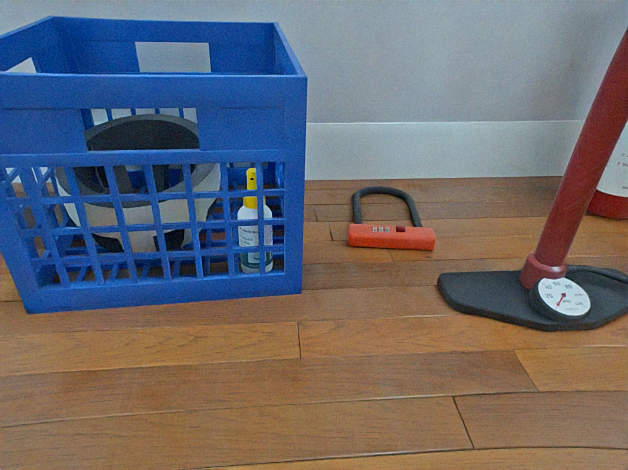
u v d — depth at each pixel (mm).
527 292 591
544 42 794
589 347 533
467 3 749
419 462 409
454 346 526
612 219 783
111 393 460
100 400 453
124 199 489
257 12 728
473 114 853
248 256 593
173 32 698
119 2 705
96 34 686
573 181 515
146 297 562
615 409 466
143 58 750
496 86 828
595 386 487
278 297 588
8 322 540
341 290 603
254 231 570
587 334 550
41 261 517
